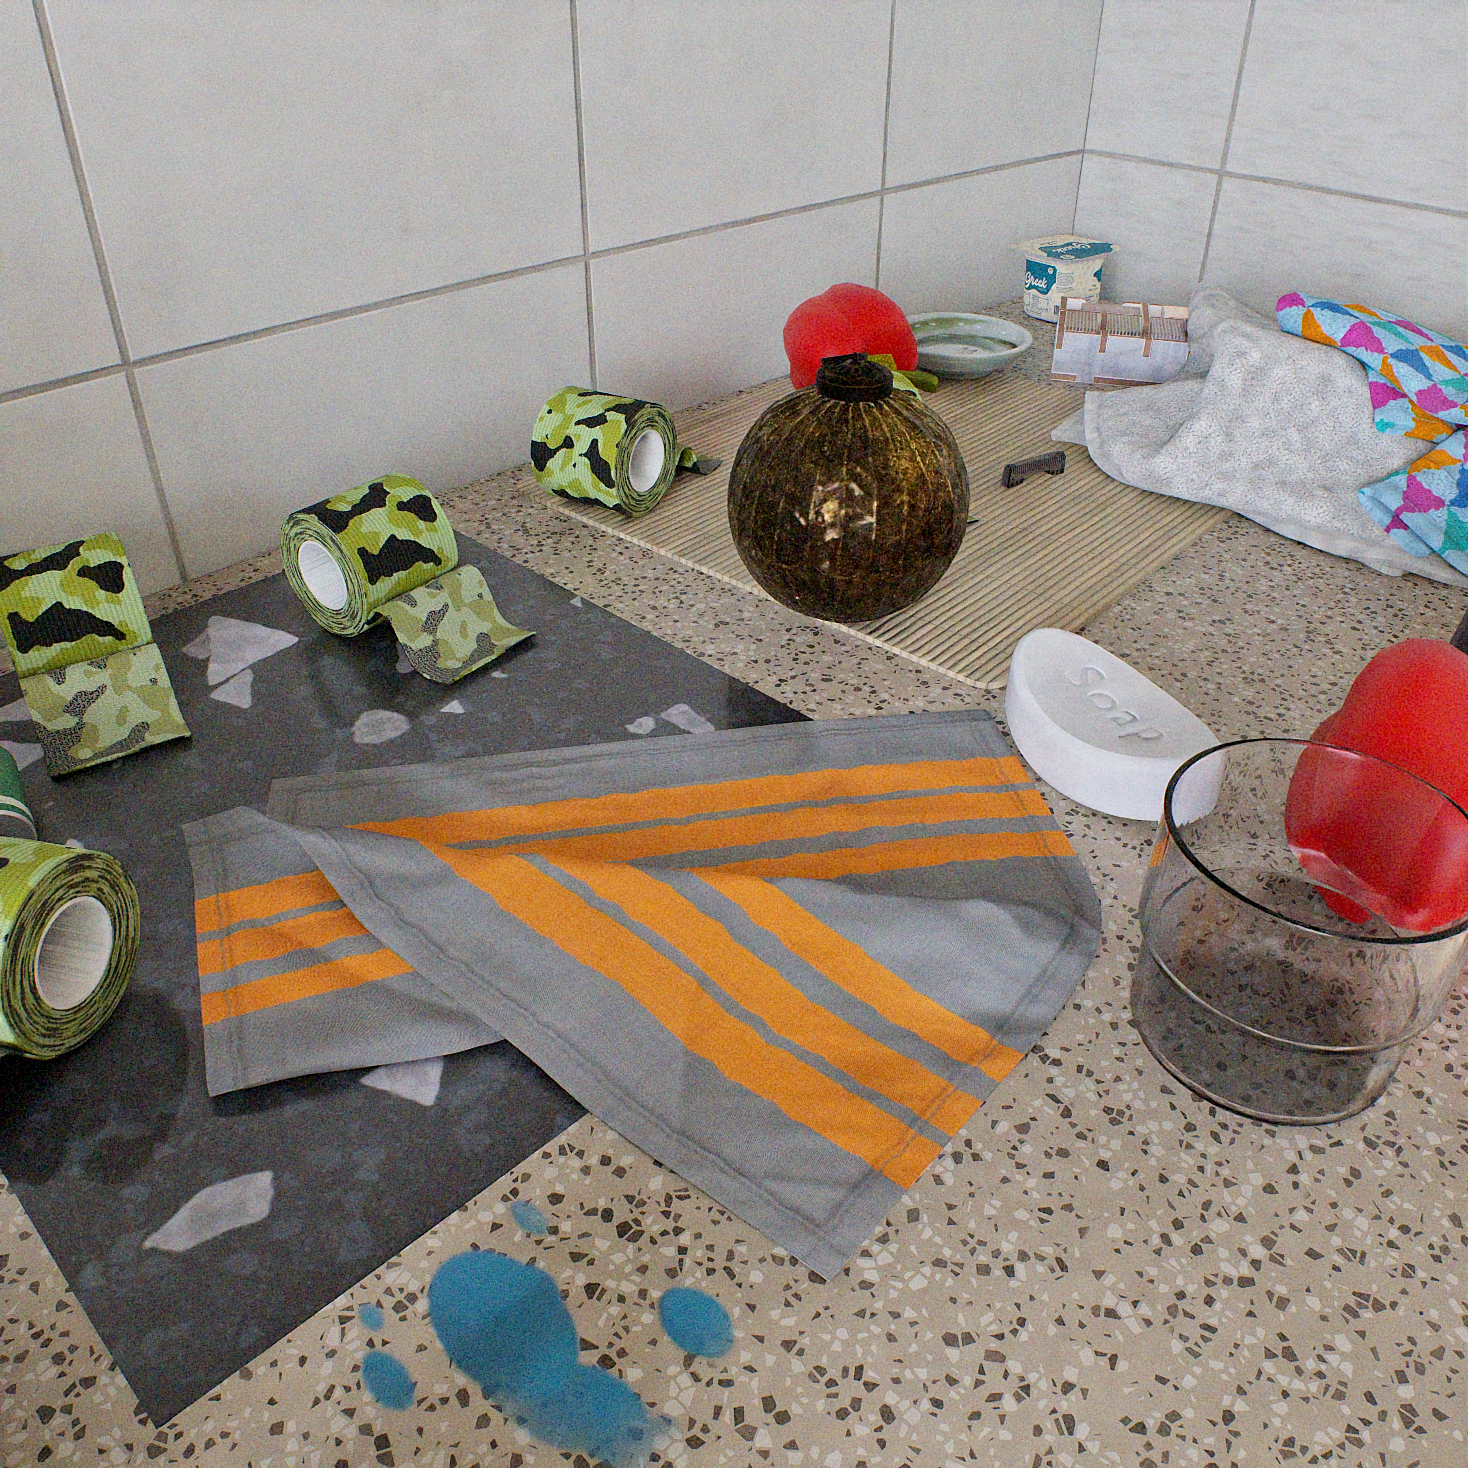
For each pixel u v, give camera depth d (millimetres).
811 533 470
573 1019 336
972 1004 348
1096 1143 313
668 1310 275
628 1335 270
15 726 465
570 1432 252
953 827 415
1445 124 769
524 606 543
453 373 626
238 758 448
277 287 542
